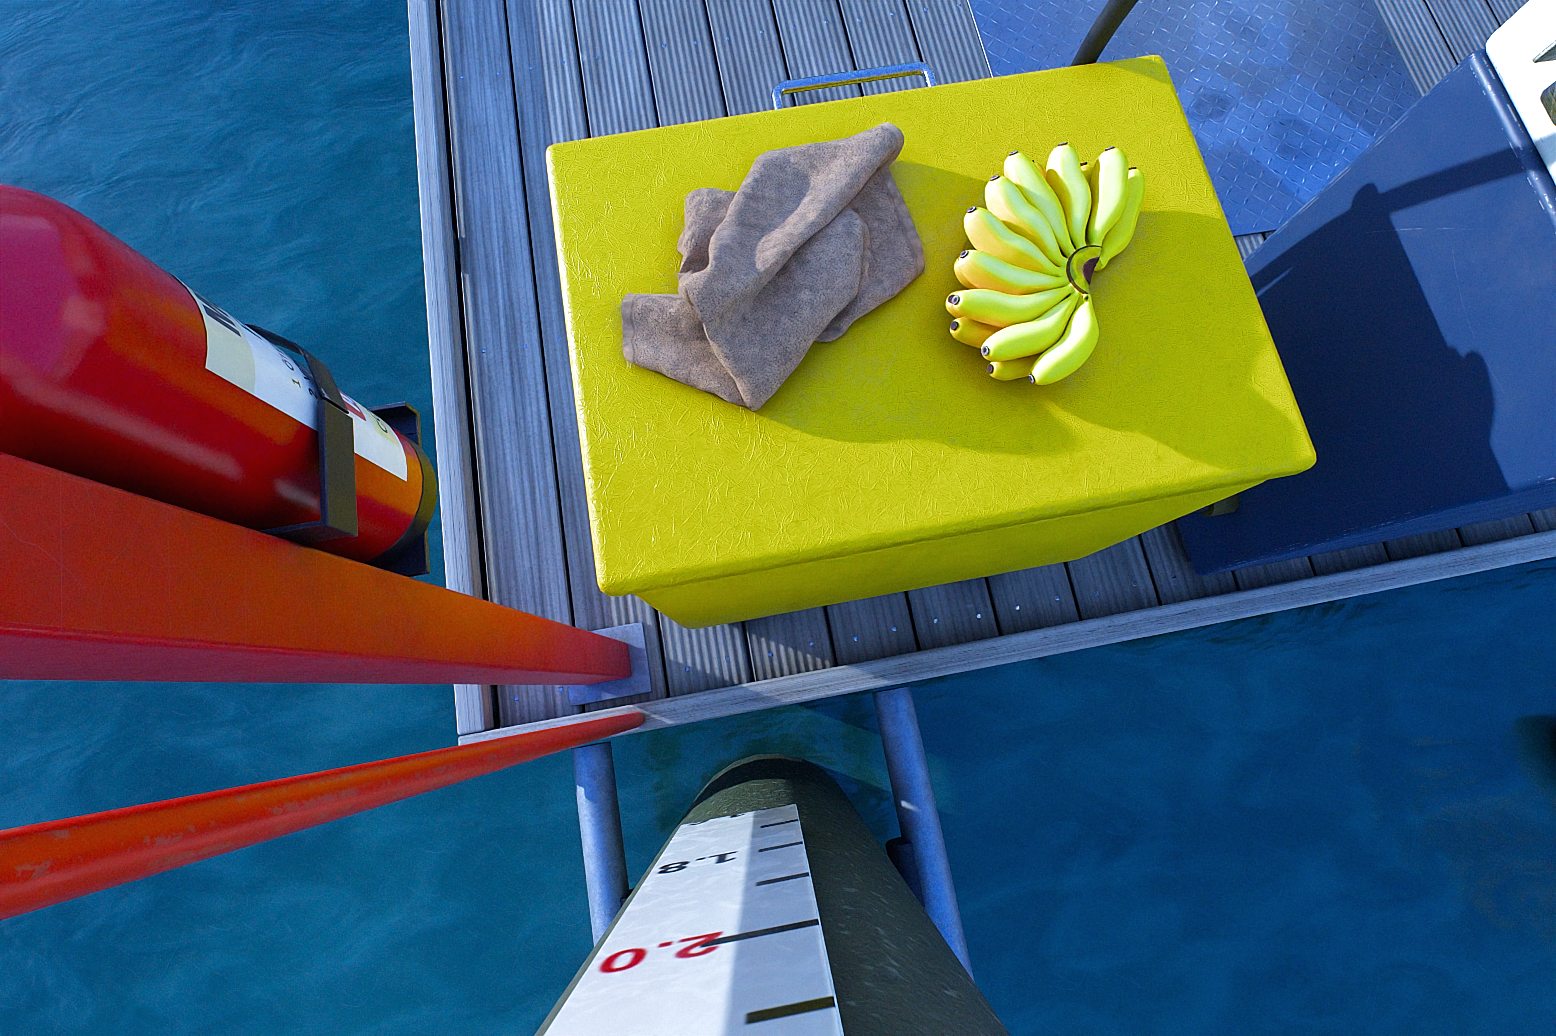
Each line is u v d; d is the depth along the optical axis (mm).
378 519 449
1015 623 1223
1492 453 678
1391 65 1494
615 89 1486
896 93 692
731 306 569
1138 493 598
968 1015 395
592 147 678
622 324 620
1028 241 592
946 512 592
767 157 629
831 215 612
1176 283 642
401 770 388
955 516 591
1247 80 1484
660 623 1225
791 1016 281
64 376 246
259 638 324
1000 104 688
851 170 623
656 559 583
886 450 605
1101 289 640
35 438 251
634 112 1472
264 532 357
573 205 663
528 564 1249
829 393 617
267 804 282
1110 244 624
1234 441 606
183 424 295
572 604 1255
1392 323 758
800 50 1509
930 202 662
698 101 1479
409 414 524
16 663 255
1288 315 896
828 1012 278
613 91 1485
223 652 307
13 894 184
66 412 252
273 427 343
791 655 1211
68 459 267
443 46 1519
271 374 343
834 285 595
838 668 1145
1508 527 1259
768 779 1160
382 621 434
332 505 365
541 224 1410
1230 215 1406
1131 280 642
